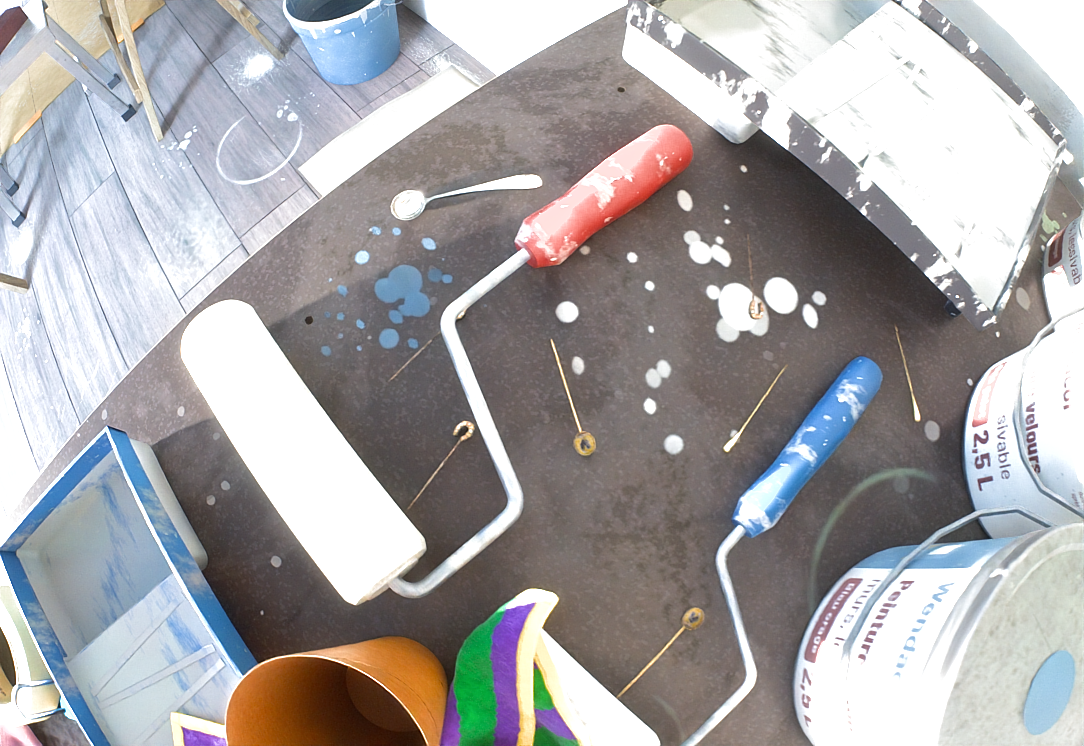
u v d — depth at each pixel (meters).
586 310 0.361
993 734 0.152
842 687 0.239
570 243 0.343
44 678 0.264
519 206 0.380
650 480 0.334
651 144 0.356
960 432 0.342
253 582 0.314
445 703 0.270
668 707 0.298
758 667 0.304
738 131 0.381
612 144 0.394
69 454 0.330
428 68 1.390
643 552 0.323
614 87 0.409
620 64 0.416
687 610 0.312
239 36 1.451
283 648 0.303
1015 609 0.166
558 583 0.318
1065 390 0.235
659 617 0.313
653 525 0.327
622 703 0.299
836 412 0.319
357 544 0.271
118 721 0.252
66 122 1.393
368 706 0.289
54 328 1.196
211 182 1.302
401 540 0.281
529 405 0.345
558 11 1.018
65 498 0.294
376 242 0.372
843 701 0.234
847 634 0.258
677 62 0.373
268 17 1.470
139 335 1.192
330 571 0.274
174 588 0.281
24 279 1.237
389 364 0.351
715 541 0.325
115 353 1.180
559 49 0.419
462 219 0.377
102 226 1.275
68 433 1.124
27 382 1.155
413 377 0.349
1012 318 0.366
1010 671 0.159
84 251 1.256
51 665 0.246
